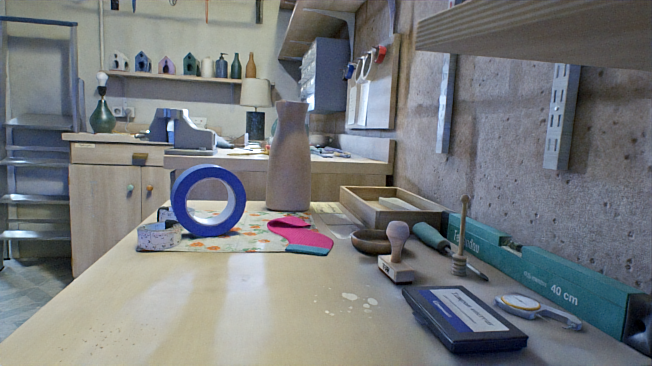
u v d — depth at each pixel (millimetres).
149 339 333
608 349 352
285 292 441
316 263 542
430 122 910
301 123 860
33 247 2699
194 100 2756
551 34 158
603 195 454
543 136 553
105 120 2249
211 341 334
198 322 365
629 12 115
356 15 1615
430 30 221
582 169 485
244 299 418
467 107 751
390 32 1173
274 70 2826
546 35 161
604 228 452
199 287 444
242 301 413
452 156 804
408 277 478
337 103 1715
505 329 348
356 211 833
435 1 899
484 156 692
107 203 2192
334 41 1676
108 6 2578
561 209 516
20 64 2533
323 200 1106
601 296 387
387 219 709
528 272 489
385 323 381
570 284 425
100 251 2221
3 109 2369
